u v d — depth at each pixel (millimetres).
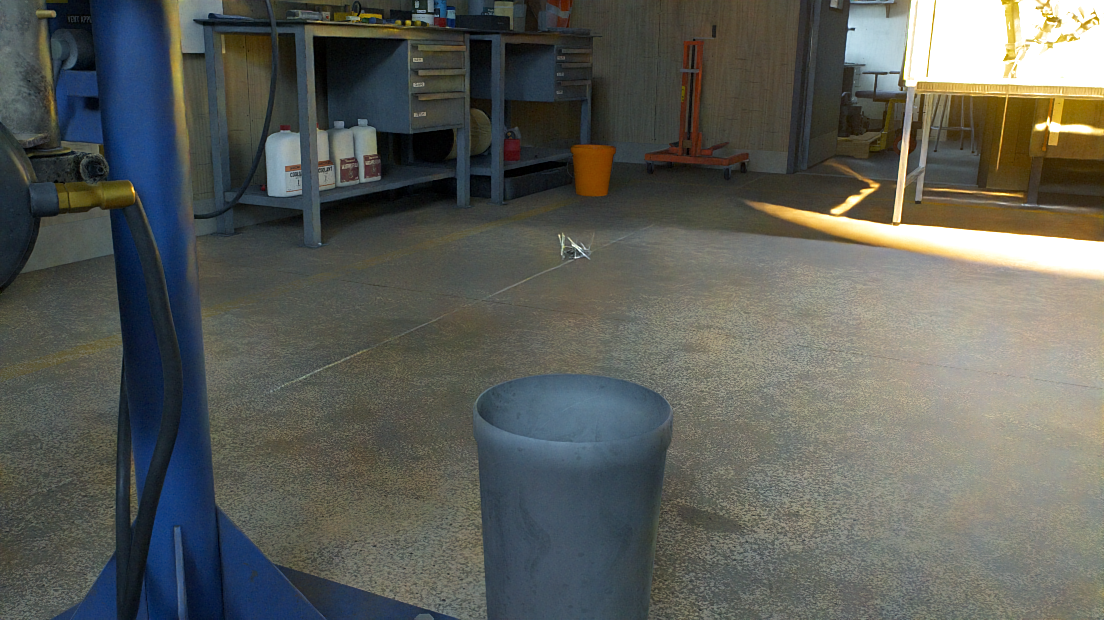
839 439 2118
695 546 1645
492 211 5001
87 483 1830
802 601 1486
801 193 5896
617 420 1378
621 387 1370
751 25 6742
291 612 1304
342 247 4026
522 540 1202
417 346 2714
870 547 1654
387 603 1435
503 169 5213
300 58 3835
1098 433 2185
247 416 2177
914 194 5960
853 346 2802
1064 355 2759
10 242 774
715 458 2005
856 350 2764
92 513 1715
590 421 1395
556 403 1392
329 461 1950
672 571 1564
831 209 5305
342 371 2492
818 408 2302
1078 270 3888
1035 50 5173
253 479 1862
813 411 2282
